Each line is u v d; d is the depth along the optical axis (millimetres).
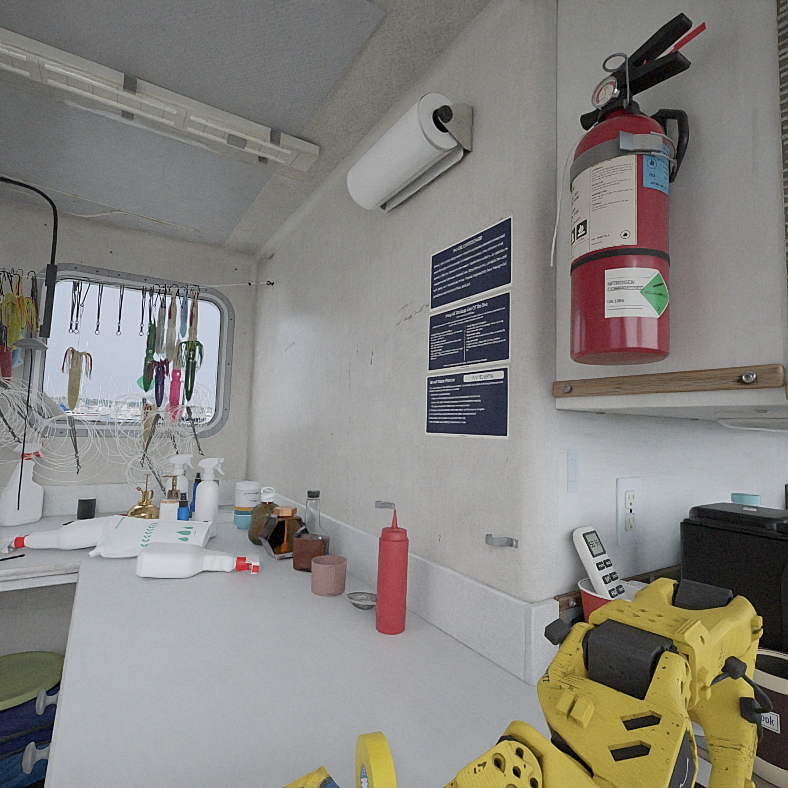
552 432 710
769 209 498
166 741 509
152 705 573
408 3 801
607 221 527
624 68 563
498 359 756
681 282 570
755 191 510
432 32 859
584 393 662
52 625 1637
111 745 501
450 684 641
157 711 561
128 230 1800
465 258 844
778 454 1162
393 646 746
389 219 1093
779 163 493
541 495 692
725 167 537
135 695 592
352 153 1247
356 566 1083
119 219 1693
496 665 696
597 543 702
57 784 445
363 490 1110
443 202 916
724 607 287
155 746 501
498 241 774
